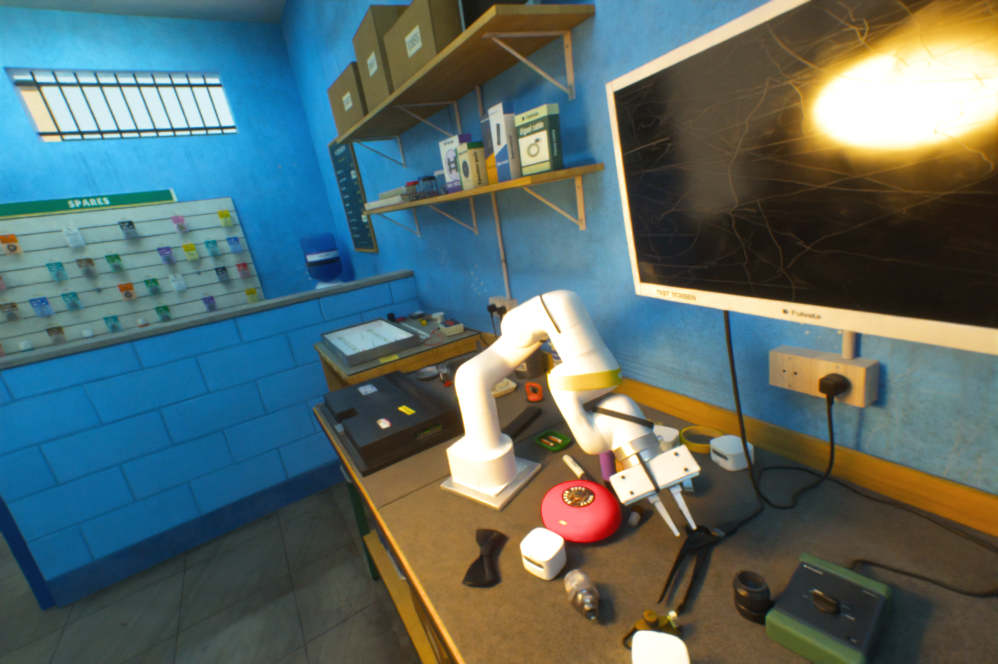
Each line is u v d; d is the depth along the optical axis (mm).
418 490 1097
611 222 1264
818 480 914
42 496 2088
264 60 3578
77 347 2036
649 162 626
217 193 3566
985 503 774
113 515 2217
